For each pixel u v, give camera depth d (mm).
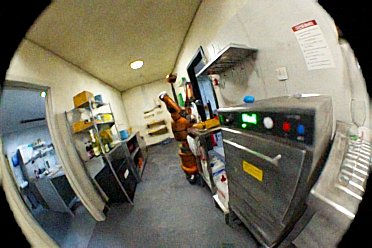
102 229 920
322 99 175
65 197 1104
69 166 888
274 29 369
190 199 1364
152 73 3299
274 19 309
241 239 636
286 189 233
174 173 2136
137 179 2026
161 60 2549
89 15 436
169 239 824
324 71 203
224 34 847
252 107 329
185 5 838
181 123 1533
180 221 1042
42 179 778
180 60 2496
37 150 1681
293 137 200
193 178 1641
